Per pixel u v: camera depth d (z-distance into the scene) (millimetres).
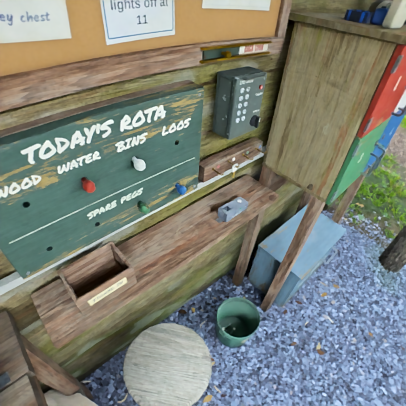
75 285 639
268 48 663
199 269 1284
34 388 488
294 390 1175
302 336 1374
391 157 2877
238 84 621
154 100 499
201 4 479
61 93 395
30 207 441
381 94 614
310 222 967
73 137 428
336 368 1255
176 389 789
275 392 1173
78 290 630
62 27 353
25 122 425
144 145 545
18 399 464
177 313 1446
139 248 749
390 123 911
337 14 802
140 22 424
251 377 1235
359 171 960
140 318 1165
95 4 364
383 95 629
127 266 627
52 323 572
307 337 1374
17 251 467
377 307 1510
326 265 1740
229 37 573
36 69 361
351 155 743
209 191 972
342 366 1265
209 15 505
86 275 663
